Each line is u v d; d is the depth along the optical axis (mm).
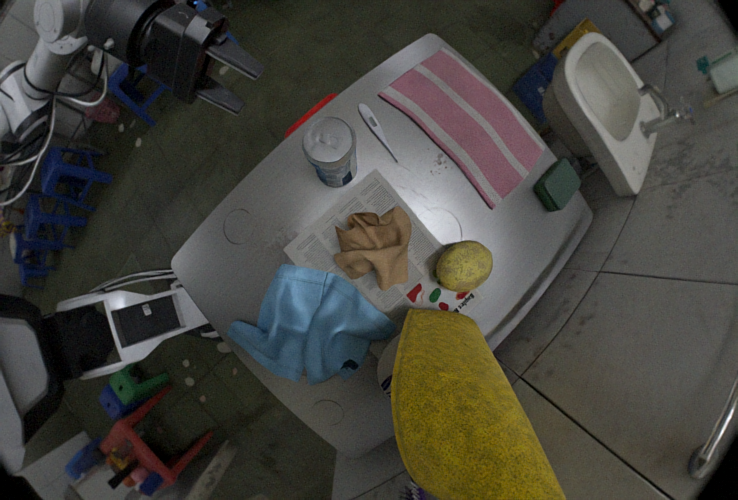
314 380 338
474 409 133
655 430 78
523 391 273
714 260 100
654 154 304
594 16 660
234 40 1119
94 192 1127
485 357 206
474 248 309
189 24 136
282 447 1060
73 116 961
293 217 373
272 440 1062
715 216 113
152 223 1116
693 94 192
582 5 669
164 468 636
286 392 360
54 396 135
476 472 91
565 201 342
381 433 356
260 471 1048
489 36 1168
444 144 373
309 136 267
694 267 131
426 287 367
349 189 375
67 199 875
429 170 376
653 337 149
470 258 301
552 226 372
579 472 117
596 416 153
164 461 1038
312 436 1065
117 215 1119
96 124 1152
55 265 1103
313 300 364
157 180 1127
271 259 370
